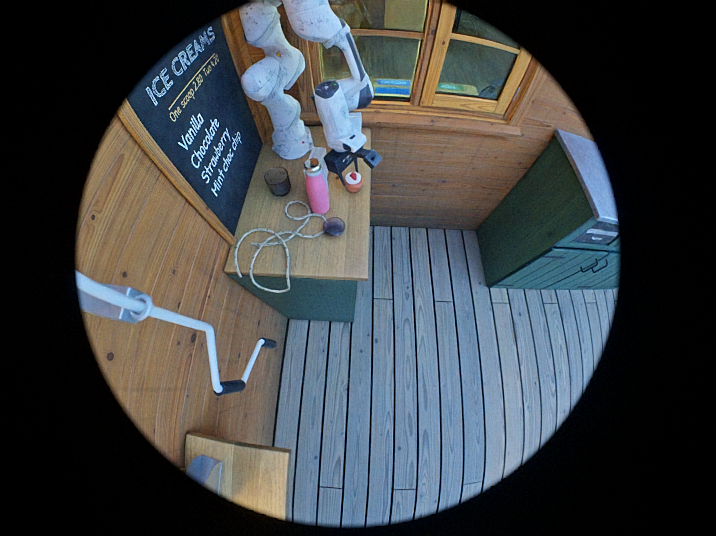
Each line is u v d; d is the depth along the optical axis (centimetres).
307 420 139.2
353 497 119.9
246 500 49.4
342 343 158.8
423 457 129.1
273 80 69.1
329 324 165.1
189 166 58.1
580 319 160.9
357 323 164.2
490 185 145.6
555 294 170.3
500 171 133.8
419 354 155.2
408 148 125.1
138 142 41.2
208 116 63.5
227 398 82.8
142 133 40.6
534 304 167.4
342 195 92.2
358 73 62.8
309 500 118.9
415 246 188.9
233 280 87.8
